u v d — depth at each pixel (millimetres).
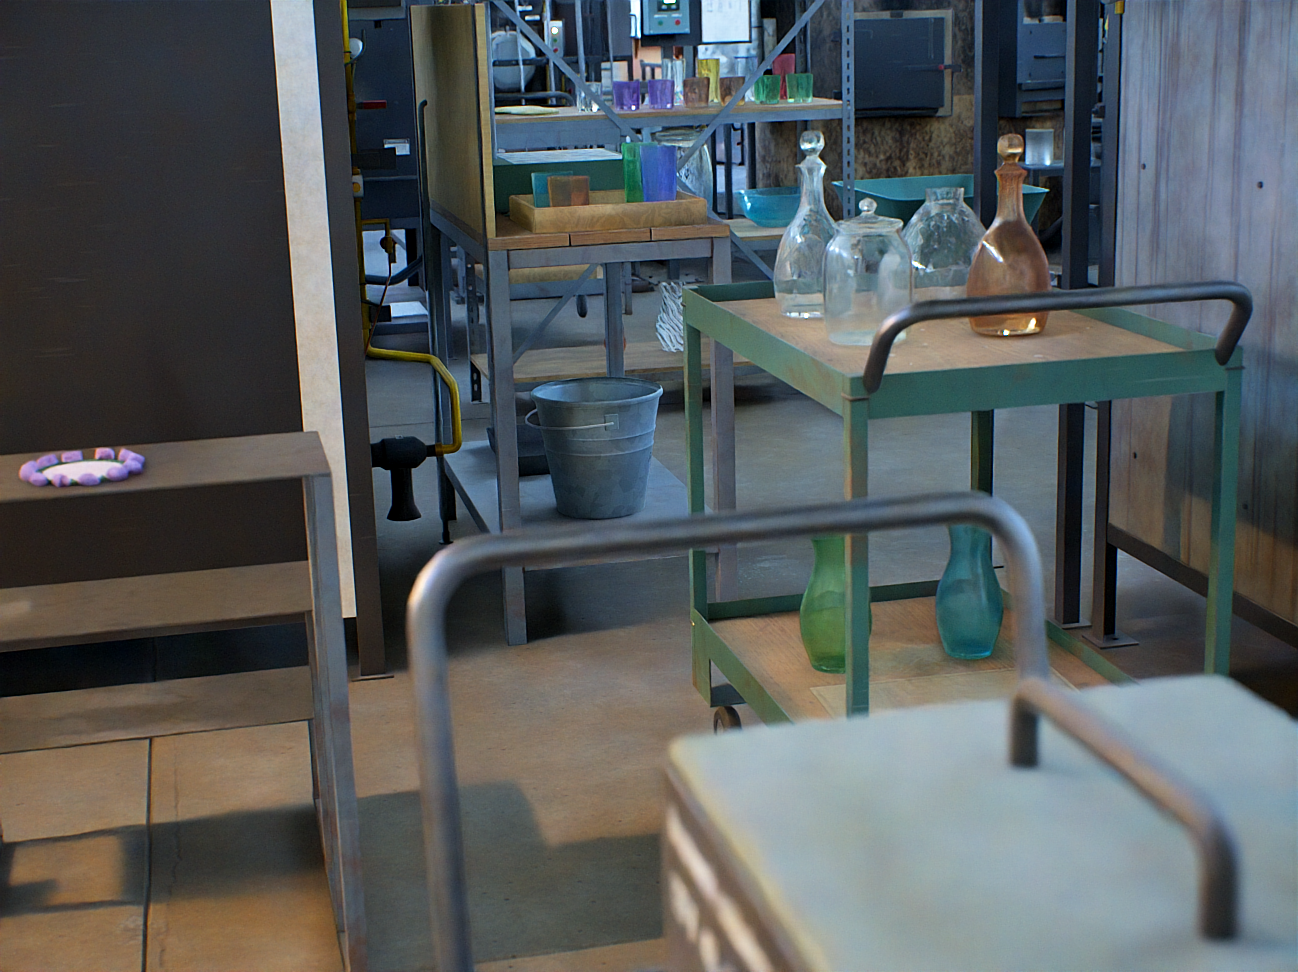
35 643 3734
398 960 2744
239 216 3637
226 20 3551
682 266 9692
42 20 3479
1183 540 3591
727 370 4035
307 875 3022
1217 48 3323
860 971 805
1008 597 3424
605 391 4426
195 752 3539
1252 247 3269
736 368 6265
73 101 3523
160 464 2462
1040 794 975
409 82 7087
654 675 3863
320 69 3606
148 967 2752
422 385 6878
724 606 3427
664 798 1064
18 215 3546
